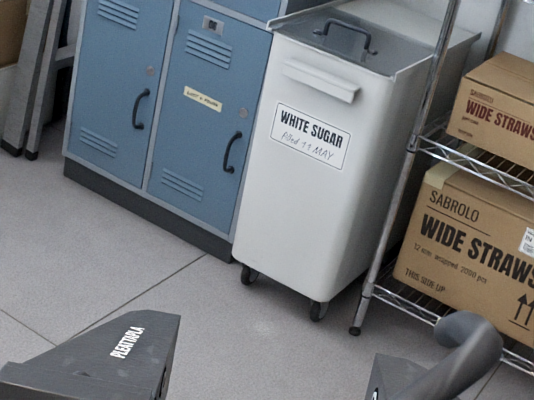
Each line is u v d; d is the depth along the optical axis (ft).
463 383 0.403
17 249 7.986
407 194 8.330
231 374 7.175
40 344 6.983
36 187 8.940
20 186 8.892
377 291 8.630
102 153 8.829
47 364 0.766
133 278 7.996
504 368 7.973
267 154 7.442
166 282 8.050
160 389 0.810
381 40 8.548
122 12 8.207
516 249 7.177
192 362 7.200
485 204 7.209
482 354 0.408
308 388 7.221
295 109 7.173
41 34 8.743
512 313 7.352
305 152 7.251
